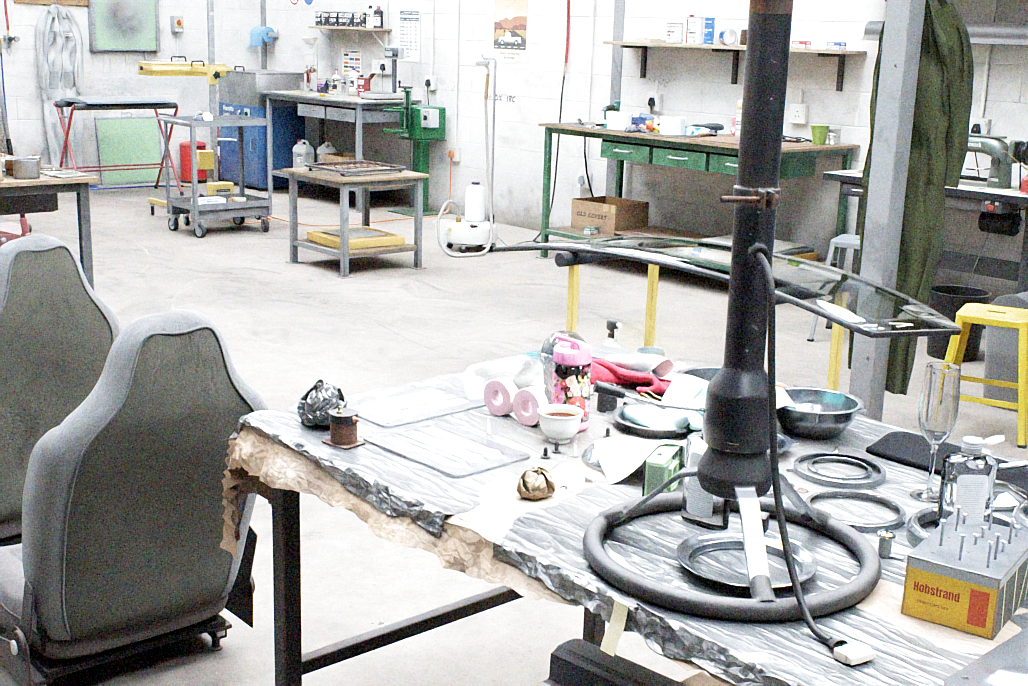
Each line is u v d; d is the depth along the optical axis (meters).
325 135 11.846
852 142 7.610
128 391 2.519
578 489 2.020
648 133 7.907
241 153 9.557
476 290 7.531
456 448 2.165
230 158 11.869
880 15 7.353
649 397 2.487
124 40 11.531
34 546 2.641
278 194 11.434
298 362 5.817
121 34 11.501
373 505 2.021
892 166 4.668
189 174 11.975
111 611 2.796
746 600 1.577
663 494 1.931
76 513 2.606
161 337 2.534
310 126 12.017
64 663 2.843
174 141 12.132
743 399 1.666
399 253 8.671
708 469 1.710
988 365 5.433
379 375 5.644
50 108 11.211
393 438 2.220
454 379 2.626
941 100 4.653
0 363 3.229
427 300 7.215
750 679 1.478
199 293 7.212
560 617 3.373
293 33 12.014
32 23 11.041
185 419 2.628
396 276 7.876
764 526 1.819
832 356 4.063
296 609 2.418
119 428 2.540
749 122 1.606
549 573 1.728
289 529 2.369
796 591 1.570
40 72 11.041
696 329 6.712
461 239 8.727
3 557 3.038
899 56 4.585
